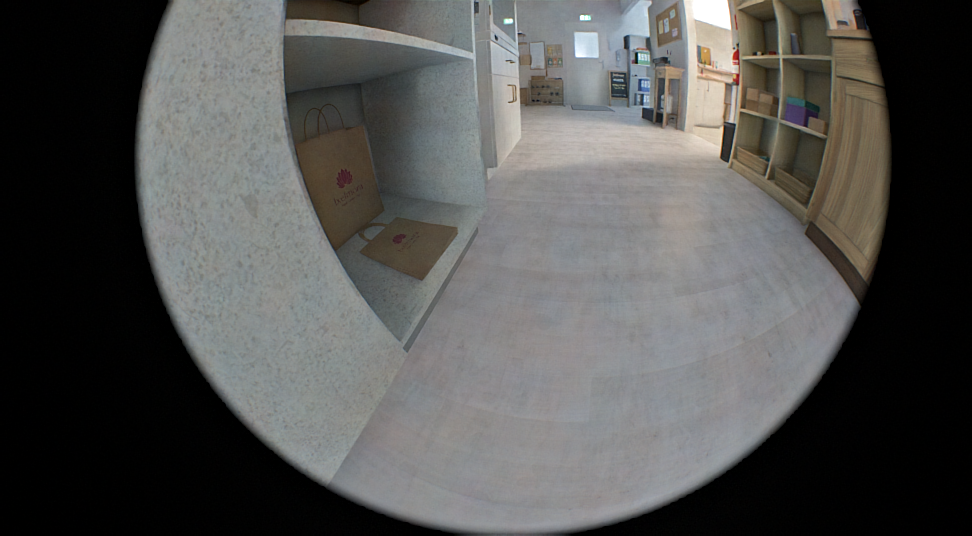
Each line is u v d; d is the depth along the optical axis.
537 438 0.137
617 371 0.241
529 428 0.158
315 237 0.137
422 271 0.398
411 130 0.647
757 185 0.740
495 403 0.208
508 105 1.238
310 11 0.354
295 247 0.113
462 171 0.652
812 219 0.235
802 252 0.227
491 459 0.095
